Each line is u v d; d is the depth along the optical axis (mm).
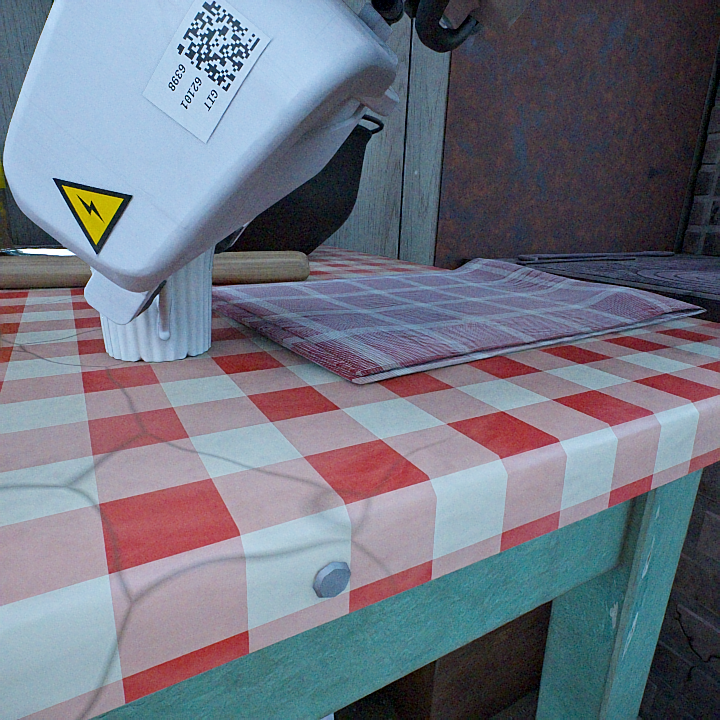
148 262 105
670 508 296
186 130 93
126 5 87
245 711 185
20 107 94
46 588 89
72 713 93
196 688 171
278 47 90
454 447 146
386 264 587
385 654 216
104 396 173
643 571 301
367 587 123
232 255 398
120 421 154
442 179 947
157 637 98
